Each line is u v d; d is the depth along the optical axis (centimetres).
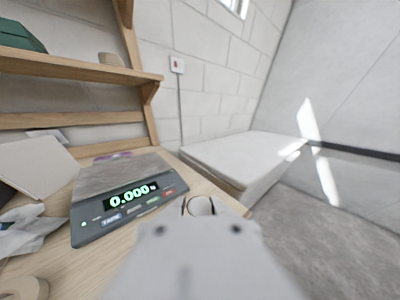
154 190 31.1
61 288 16.8
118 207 26.0
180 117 80.5
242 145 88.6
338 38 80.1
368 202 98.2
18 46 24.2
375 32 69.8
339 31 78.9
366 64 75.8
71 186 37.2
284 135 128.2
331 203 118.3
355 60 78.3
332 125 97.6
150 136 69.1
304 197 127.0
